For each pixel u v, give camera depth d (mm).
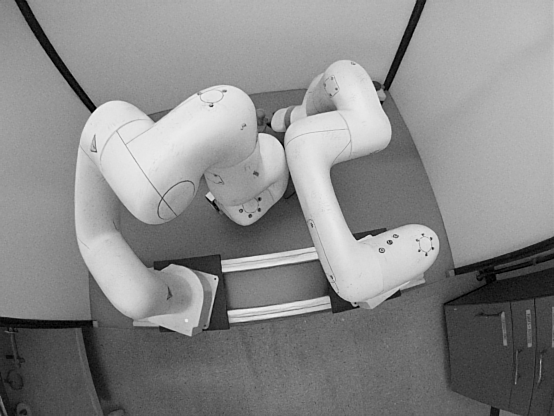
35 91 356
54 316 381
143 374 1044
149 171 177
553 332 371
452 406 942
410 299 1218
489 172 429
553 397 236
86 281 553
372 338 1149
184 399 1009
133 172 176
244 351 1129
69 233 516
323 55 668
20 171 337
